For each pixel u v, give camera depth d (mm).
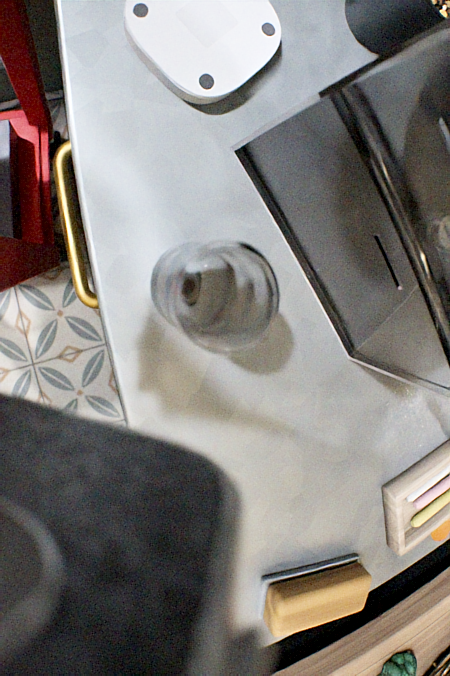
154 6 186
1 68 655
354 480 312
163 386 242
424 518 334
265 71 231
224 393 257
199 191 230
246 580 291
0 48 379
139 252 224
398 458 328
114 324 225
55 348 971
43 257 538
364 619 390
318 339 276
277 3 225
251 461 273
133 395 236
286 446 282
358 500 319
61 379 989
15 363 938
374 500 326
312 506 301
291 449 284
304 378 277
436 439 344
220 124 228
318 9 236
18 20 335
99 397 1033
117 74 201
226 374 256
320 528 309
